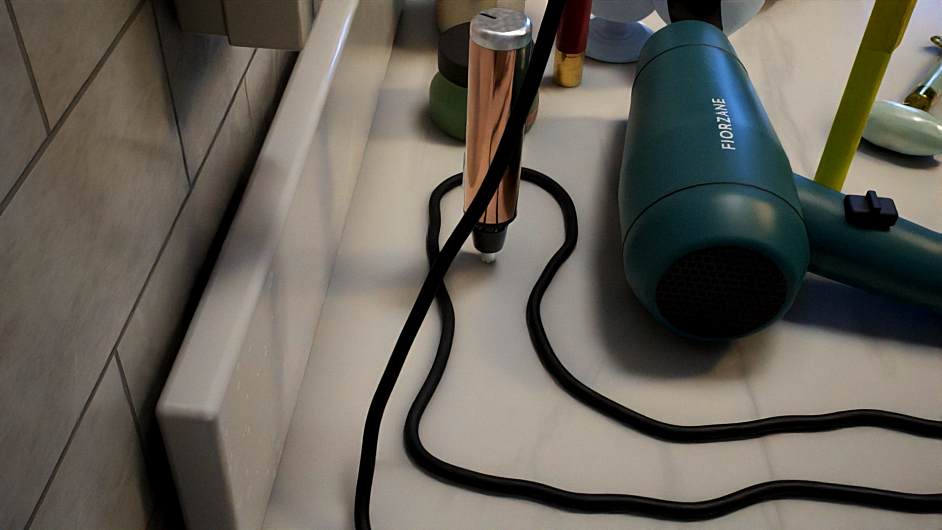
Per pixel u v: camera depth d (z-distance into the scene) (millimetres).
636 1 643
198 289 373
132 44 294
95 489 293
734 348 482
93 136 272
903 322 500
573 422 445
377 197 558
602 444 437
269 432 395
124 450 313
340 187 512
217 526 357
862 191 578
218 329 343
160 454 347
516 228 543
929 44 704
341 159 508
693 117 484
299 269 427
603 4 649
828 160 535
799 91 655
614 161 592
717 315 457
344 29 499
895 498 416
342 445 431
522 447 434
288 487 415
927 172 594
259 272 366
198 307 352
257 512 387
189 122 348
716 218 433
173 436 324
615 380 464
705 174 450
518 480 414
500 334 483
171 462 334
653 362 473
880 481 429
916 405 461
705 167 453
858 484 427
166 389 324
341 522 403
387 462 425
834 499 421
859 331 494
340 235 523
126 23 288
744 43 699
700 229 433
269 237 380
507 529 403
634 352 478
